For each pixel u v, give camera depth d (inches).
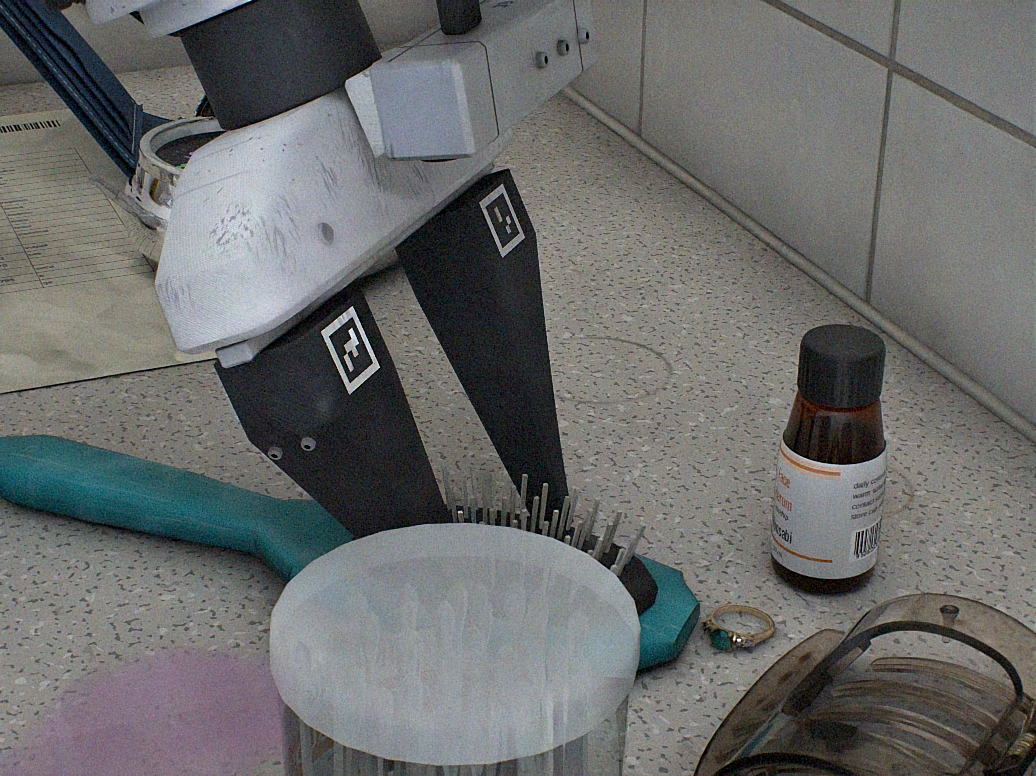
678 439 27.43
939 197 28.89
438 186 22.51
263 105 20.99
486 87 19.59
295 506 24.51
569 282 32.07
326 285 20.25
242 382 20.19
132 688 22.06
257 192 19.74
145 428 27.47
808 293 31.83
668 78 36.27
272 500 24.60
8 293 31.29
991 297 28.10
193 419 27.73
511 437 24.12
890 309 30.61
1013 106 26.93
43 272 32.03
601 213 34.71
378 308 31.08
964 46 27.73
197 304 19.58
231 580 24.08
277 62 20.82
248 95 21.00
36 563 24.35
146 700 21.86
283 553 23.70
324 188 20.54
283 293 19.60
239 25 20.73
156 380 28.77
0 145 37.16
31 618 23.29
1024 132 26.84
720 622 23.44
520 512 23.91
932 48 28.45
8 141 37.35
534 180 36.07
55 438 25.73
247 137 20.37
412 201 21.96
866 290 31.23
